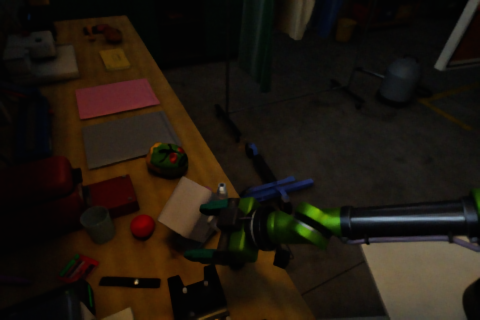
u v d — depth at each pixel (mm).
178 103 1187
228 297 633
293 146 2467
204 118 2694
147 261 683
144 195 827
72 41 1579
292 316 612
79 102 1125
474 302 599
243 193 1851
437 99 3204
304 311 621
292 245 1770
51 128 1024
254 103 2934
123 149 941
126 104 1133
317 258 1716
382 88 2994
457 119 2926
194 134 1044
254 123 2680
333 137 2591
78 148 956
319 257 1722
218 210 526
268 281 664
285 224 401
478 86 3493
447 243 748
